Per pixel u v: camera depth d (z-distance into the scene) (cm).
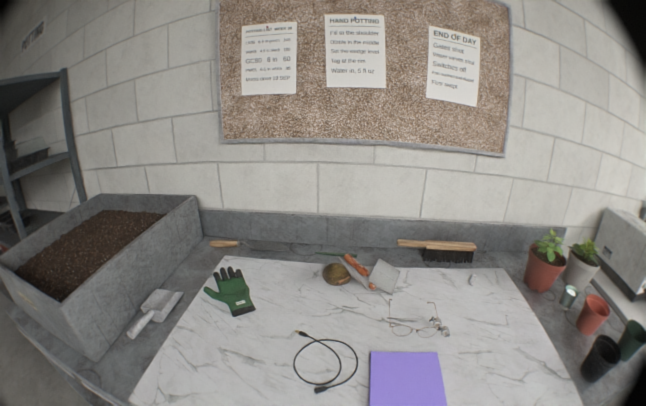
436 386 44.6
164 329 61.3
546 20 53.7
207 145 97.7
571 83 61.4
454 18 63.7
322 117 86.3
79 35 79.7
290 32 75.0
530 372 41.4
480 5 58.9
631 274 50.7
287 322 66.7
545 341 48.1
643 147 55.7
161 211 105.3
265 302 73.9
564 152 74.2
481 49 66.3
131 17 76.3
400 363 51.8
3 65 86.6
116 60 85.4
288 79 82.1
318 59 78.1
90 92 93.0
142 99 92.4
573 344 43.2
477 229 91.5
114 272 56.9
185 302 72.1
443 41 68.2
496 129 77.0
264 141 92.1
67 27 77.2
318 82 81.4
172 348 55.7
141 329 55.5
